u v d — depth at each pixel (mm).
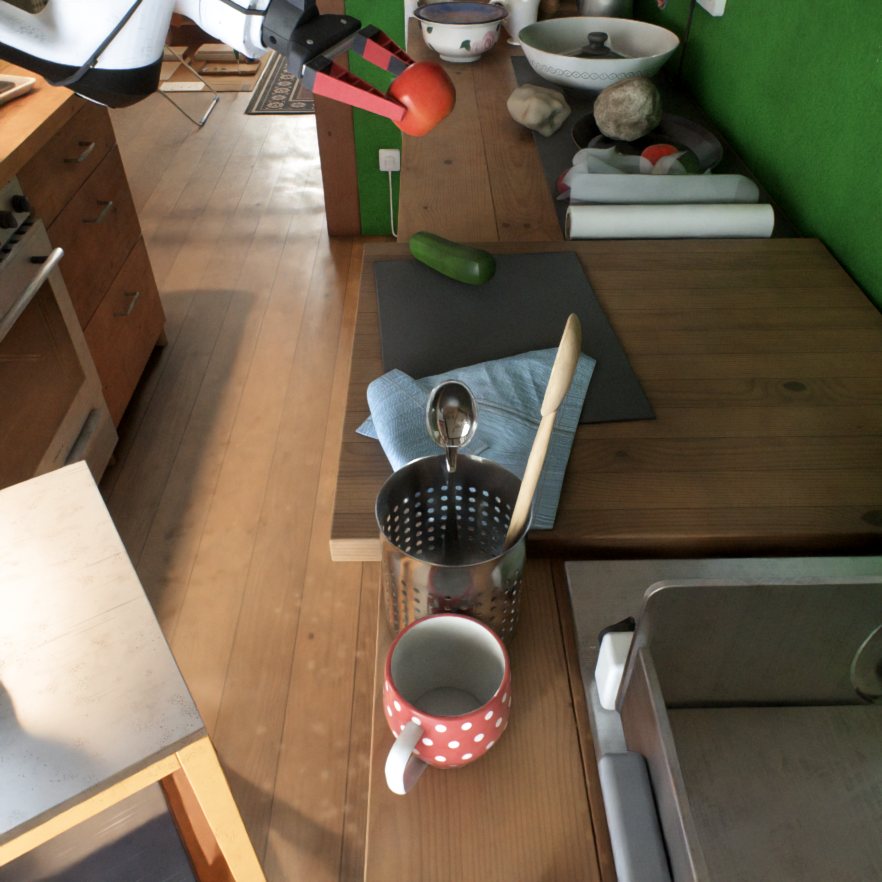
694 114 1611
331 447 2258
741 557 721
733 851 468
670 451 787
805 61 1190
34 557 904
